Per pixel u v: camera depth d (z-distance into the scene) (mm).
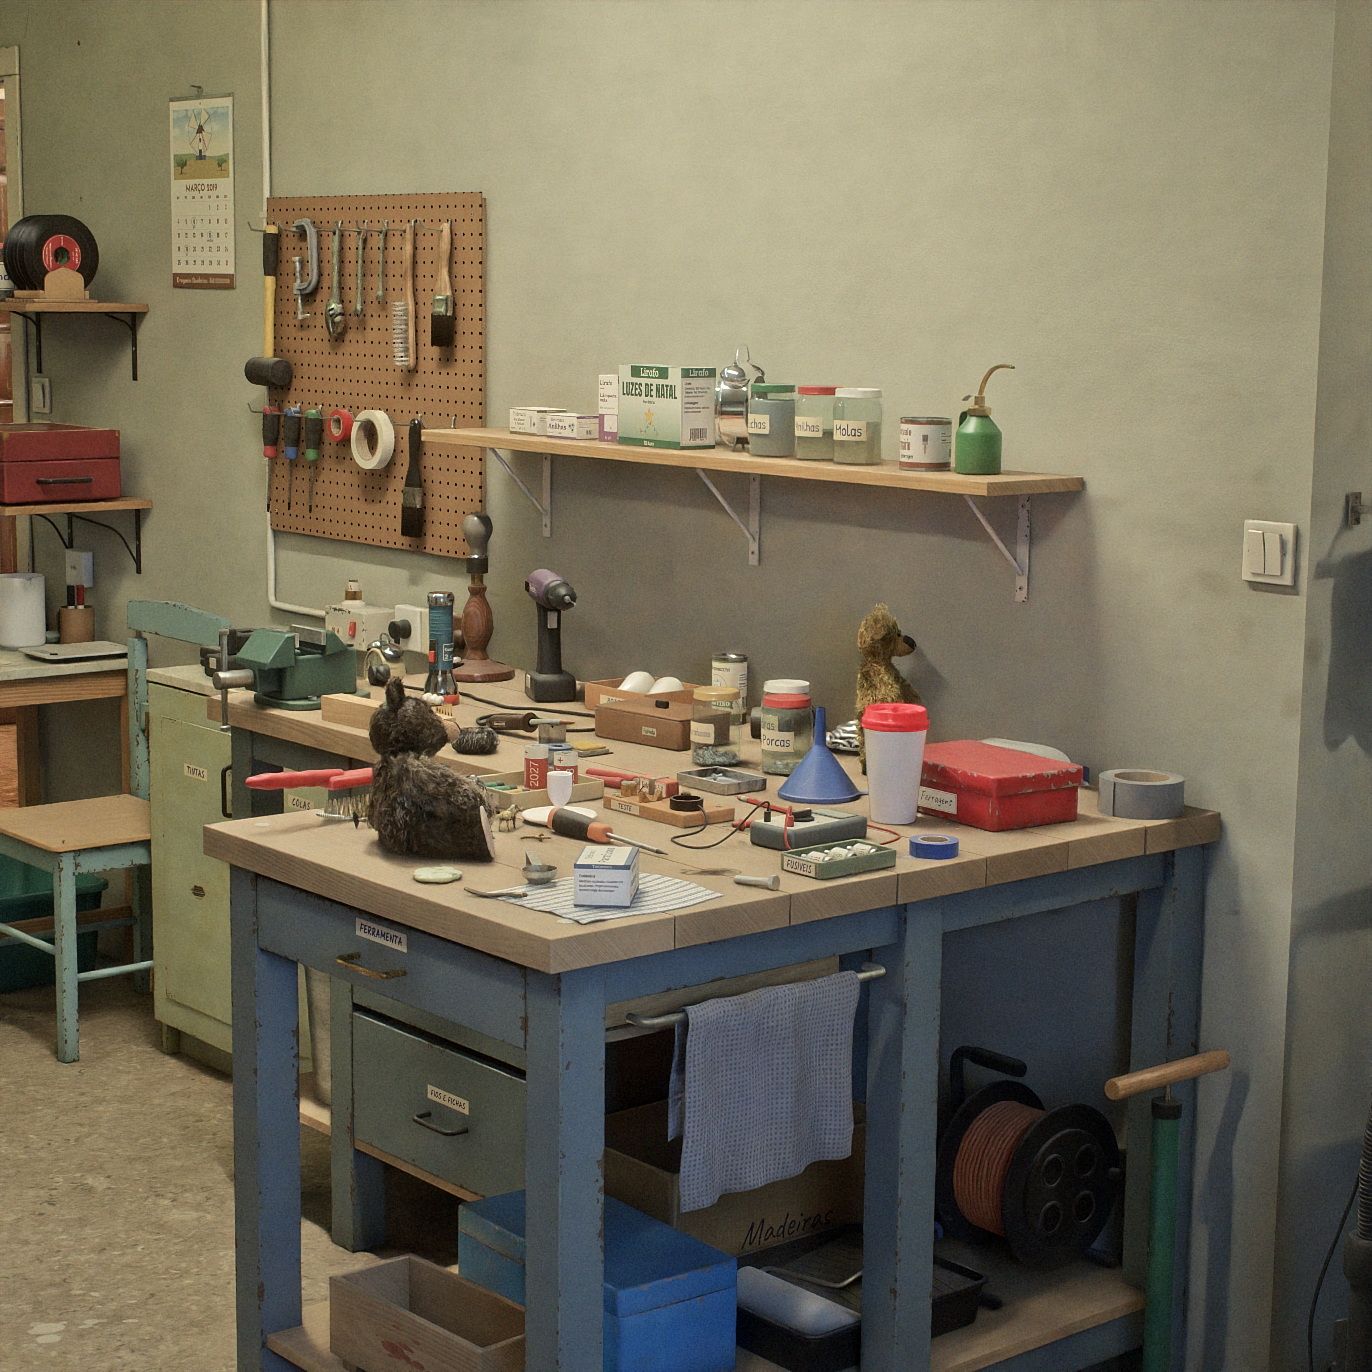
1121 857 3443
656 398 4185
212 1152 4773
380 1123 4190
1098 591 3703
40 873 6177
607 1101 3799
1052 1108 3861
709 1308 3329
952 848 3253
